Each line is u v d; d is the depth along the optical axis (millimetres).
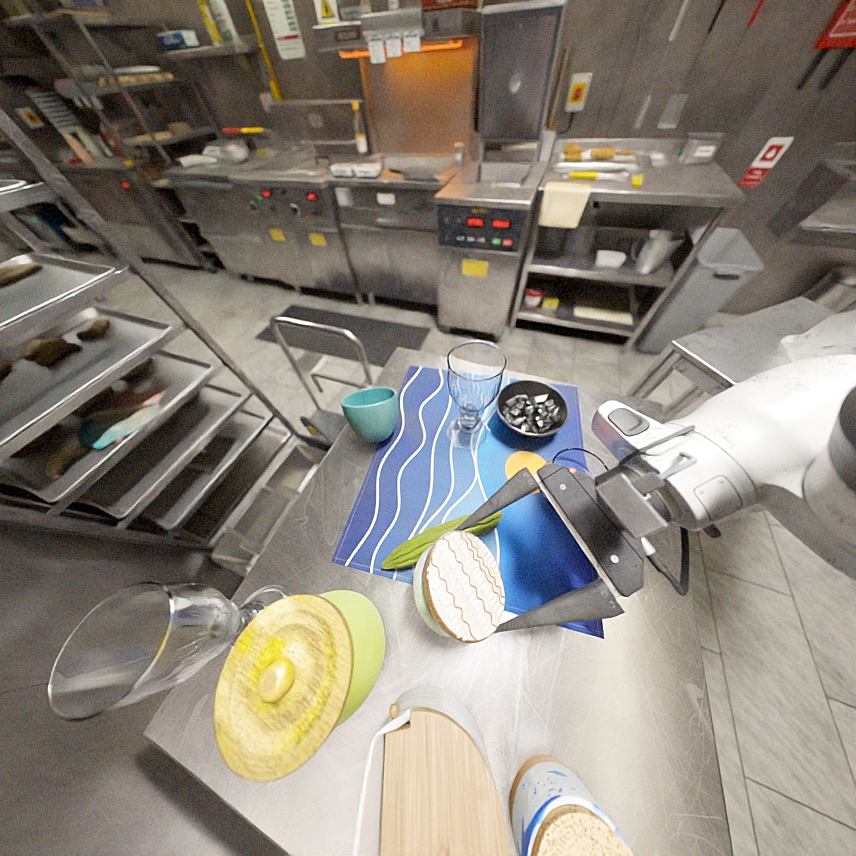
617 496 189
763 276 1831
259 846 254
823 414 188
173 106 2295
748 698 882
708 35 1205
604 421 259
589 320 1813
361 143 1748
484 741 278
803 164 1426
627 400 525
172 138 2063
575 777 243
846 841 720
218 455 1114
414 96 1667
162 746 288
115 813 232
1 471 712
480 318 1812
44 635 386
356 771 271
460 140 1752
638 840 239
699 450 210
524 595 349
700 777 257
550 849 190
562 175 1407
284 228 1962
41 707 290
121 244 627
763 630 978
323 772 272
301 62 1798
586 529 249
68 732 277
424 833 191
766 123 1369
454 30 1176
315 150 2028
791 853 715
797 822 741
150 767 279
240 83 2005
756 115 1361
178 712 303
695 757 265
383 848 189
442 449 482
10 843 192
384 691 304
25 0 1925
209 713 301
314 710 196
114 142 2413
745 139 1428
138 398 839
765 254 1743
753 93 1317
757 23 1184
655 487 191
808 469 190
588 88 1476
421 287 1992
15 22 1988
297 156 2008
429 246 1731
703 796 251
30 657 342
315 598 235
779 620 992
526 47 1211
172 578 797
